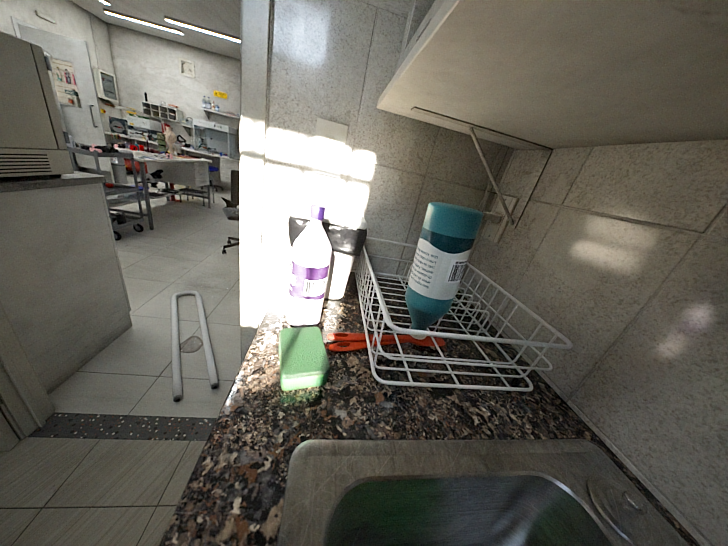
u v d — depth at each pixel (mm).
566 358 411
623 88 223
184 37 4263
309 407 298
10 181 788
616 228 367
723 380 249
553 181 485
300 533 194
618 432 328
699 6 125
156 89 4843
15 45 742
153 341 1366
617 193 372
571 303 417
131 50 4541
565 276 434
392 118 548
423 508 276
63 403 983
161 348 1335
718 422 248
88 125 3727
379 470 248
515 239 562
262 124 516
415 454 271
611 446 333
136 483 815
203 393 1156
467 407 349
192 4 3068
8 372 771
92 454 858
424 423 311
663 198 318
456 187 635
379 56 496
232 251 2687
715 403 252
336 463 246
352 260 504
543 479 281
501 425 333
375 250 688
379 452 264
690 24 140
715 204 272
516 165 591
